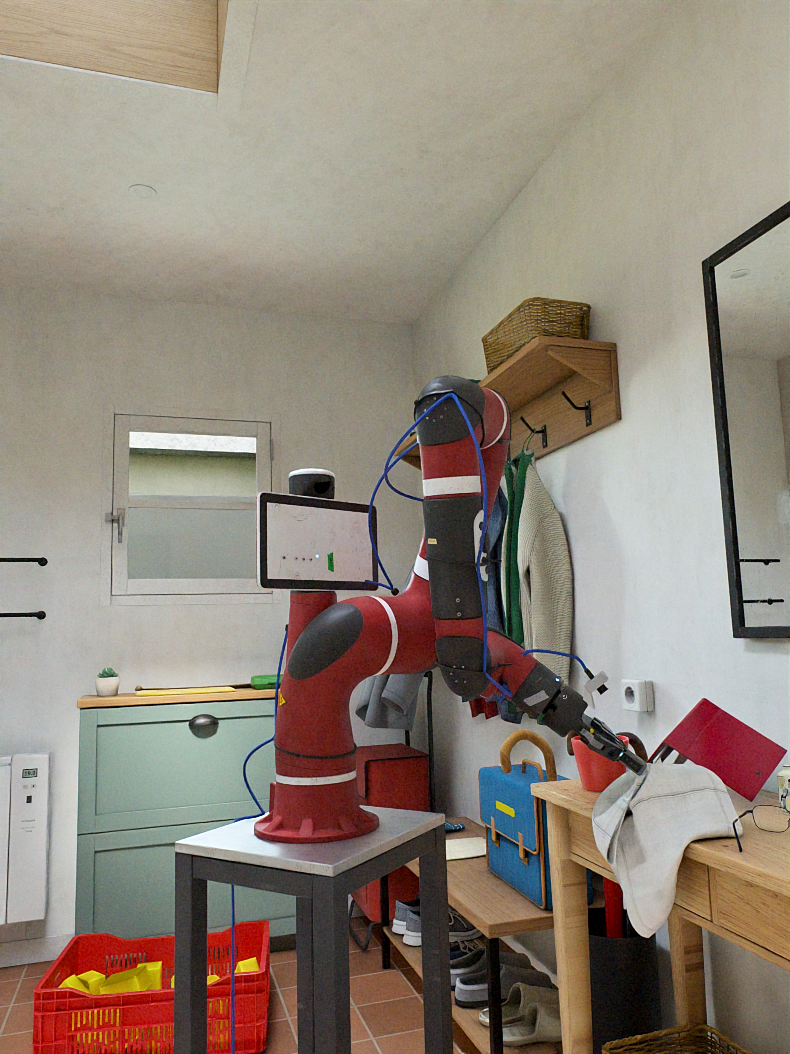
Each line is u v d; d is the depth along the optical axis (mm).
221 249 2781
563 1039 1486
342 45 1840
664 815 1160
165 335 3164
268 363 3281
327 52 1860
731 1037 1540
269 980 2408
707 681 1617
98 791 2618
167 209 2514
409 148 2236
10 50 1841
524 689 1261
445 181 2405
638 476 1855
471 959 2209
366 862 1156
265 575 1261
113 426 3056
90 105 2019
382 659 1267
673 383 1734
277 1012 2310
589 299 2073
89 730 2627
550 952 2236
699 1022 1538
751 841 1100
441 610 1167
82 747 2613
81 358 3053
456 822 2711
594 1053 1622
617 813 1218
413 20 1771
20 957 2714
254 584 3141
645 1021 1613
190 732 2731
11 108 2021
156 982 2319
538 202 2356
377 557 1354
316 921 1086
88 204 2472
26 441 2952
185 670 3017
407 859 1255
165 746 2700
